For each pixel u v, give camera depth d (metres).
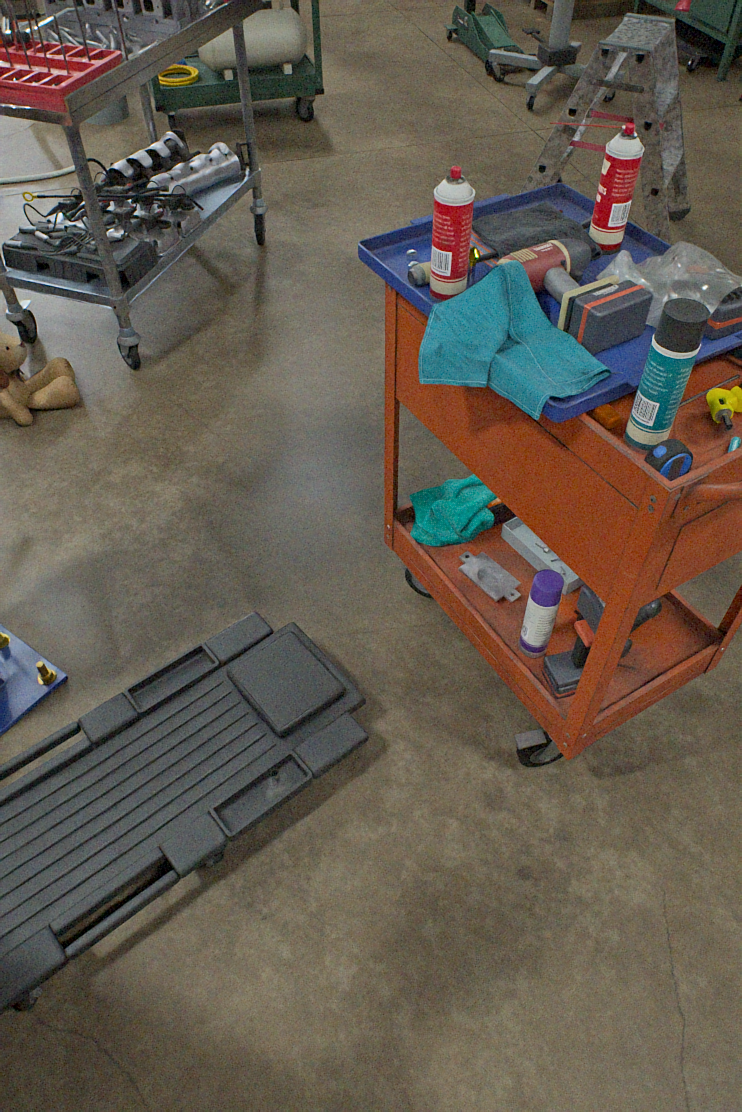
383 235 1.522
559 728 1.691
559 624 1.851
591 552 1.332
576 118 3.232
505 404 1.375
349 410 2.755
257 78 4.204
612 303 1.273
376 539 2.352
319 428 2.689
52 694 1.991
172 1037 1.499
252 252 3.480
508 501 1.497
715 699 2.000
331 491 2.486
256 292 3.261
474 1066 1.473
